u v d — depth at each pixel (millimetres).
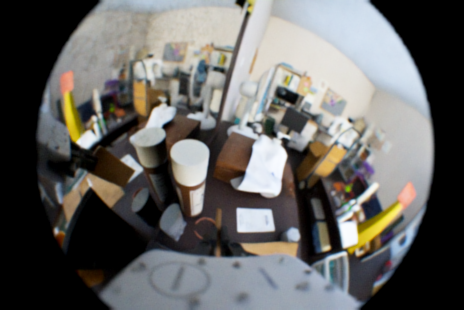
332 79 1927
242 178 386
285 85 2143
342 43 1055
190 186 198
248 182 341
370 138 1795
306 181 1516
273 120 2376
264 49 1977
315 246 850
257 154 418
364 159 1777
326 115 2482
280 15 1273
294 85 2080
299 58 1907
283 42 1779
